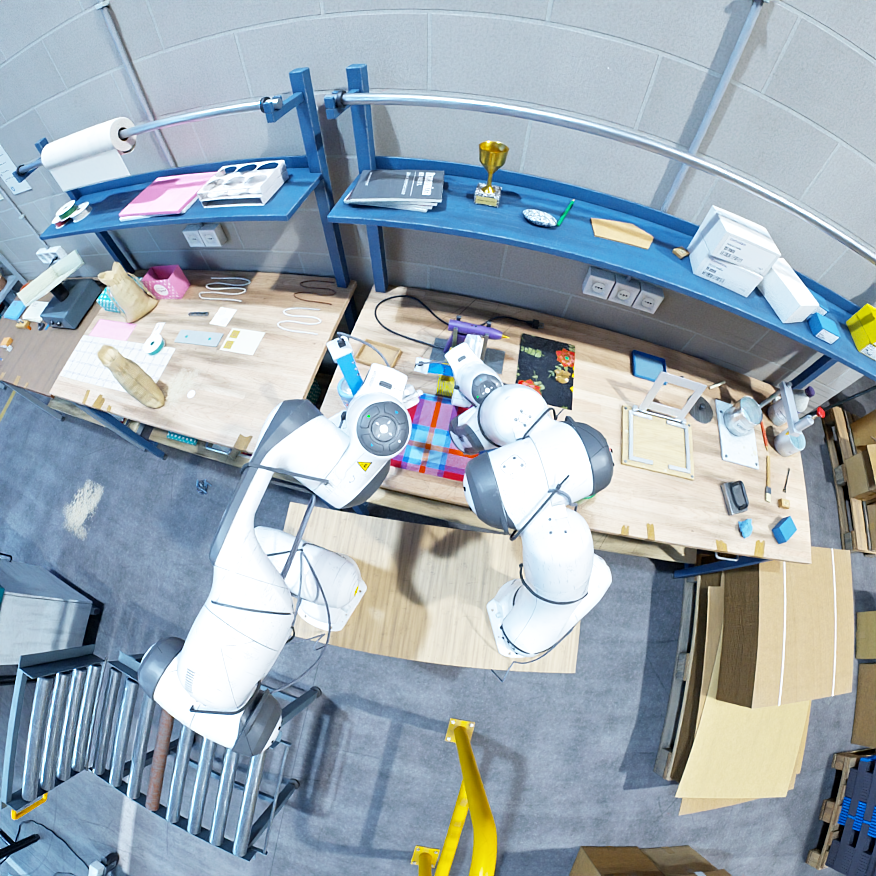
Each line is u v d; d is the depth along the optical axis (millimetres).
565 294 1202
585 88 591
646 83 533
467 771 1008
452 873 1151
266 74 657
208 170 916
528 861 1170
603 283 1060
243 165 833
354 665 1605
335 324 1258
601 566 674
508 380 1169
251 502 438
